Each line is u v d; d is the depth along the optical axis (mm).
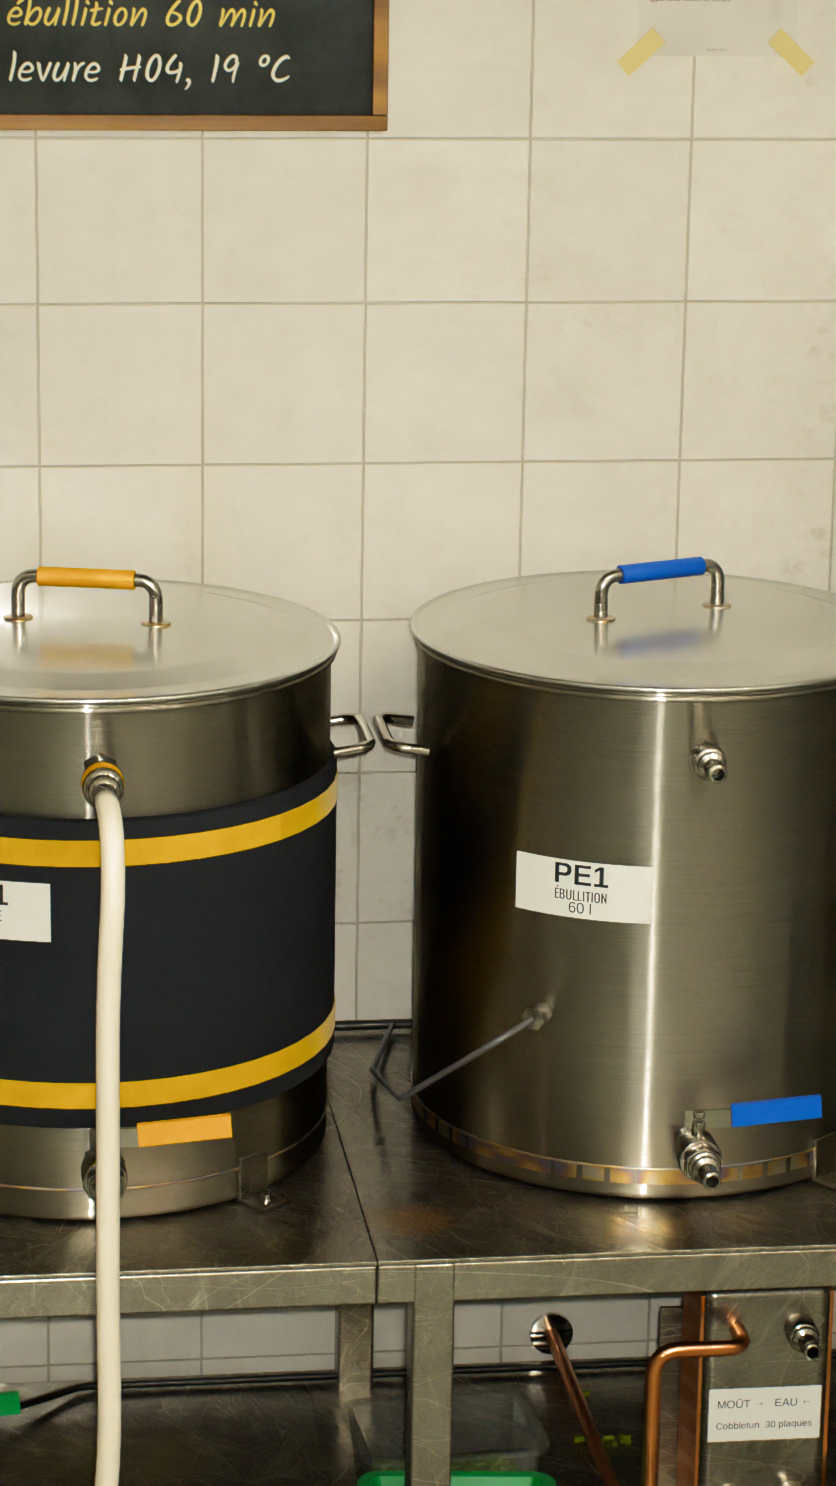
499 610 3303
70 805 3052
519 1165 3245
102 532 3483
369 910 3617
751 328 3512
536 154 3441
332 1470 3506
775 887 3163
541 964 3187
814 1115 3177
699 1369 3281
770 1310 3267
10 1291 3052
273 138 3405
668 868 3136
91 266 3415
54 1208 3148
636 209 3467
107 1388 3031
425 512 3518
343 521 3510
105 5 3348
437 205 3442
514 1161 3247
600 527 3545
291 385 3469
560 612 3290
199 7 3359
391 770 3582
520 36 3410
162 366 3448
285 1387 3676
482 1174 3272
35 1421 3595
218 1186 3185
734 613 3293
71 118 3366
